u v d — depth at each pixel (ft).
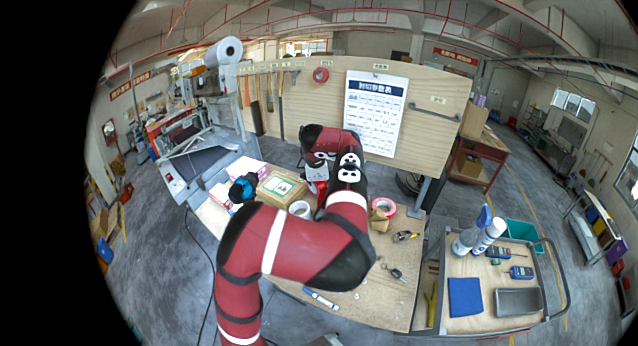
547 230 5.409
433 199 5.438
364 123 1.927
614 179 3.907
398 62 1.544
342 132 1.717
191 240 2.981
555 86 12.092
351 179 1.159
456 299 1.418
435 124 1.822
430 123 1.832
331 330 2.551
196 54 15.301
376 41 22.626
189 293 1.699
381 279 1.768
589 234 3.897
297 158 7.727
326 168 2.192
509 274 1.638
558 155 12.174
